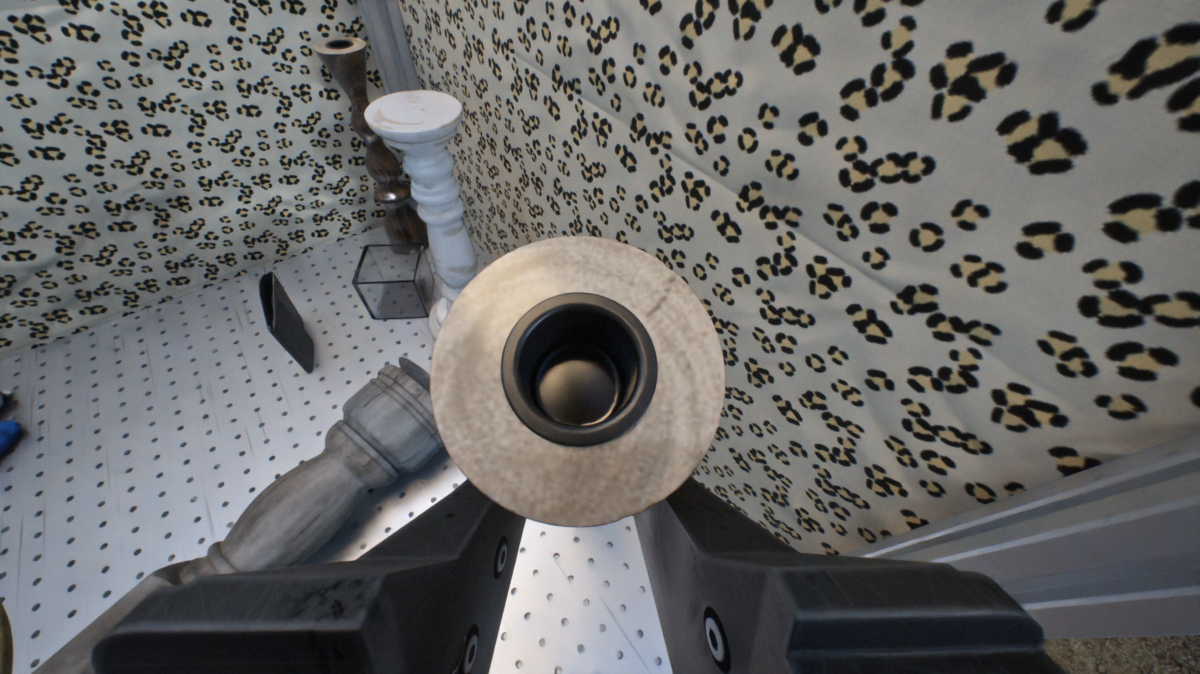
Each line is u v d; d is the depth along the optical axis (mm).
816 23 168
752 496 372
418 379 426
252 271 635
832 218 200
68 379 504
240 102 499
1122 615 142
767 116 203
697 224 273
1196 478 120
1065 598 157
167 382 509
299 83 522
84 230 486
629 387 87
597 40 269
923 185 165
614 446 74
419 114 352
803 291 232
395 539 70
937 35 142
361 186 653
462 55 430
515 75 367
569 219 408
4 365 511
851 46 163
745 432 336
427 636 57
